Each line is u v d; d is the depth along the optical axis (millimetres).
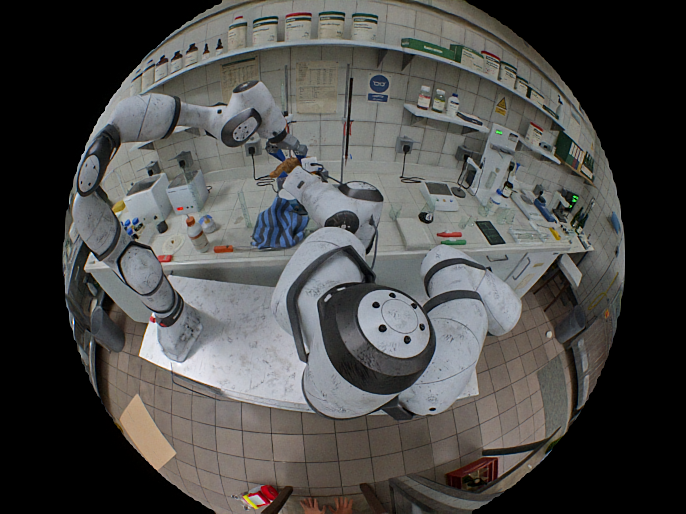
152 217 963
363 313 178
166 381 1190
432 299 346
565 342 1468
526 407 1135
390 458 1037
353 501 726
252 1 424
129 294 1032
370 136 1184
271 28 556
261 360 631
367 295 196
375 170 1344
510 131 987
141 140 274
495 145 1048
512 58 656
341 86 945
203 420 1076
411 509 509
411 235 961
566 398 1024
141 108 215
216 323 693
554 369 1298
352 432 1164
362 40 652
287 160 710
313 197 490
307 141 1173
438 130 1159
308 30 605
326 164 1283
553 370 1294
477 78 861
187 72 680
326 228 352
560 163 1141
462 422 1167
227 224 998
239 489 763
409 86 951
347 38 731
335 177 1290
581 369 1019
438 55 685
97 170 172
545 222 1231
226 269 949
